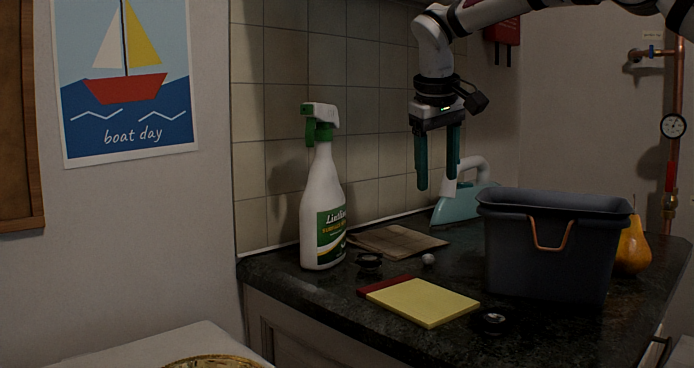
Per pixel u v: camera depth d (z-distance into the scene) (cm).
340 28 90.1
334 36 89.3
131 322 67.6
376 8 96.6
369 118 98.6
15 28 51.6
